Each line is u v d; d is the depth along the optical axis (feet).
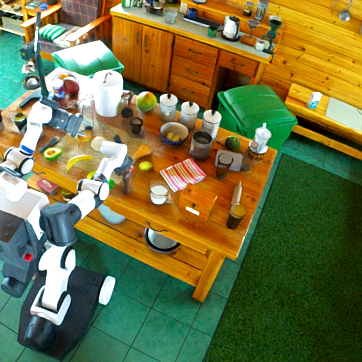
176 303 8.069
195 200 5.853
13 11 13.326
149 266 8.588
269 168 7.111
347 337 7.900
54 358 6.699
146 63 11.937
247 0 10.672
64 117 5.150
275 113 8.727
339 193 10.891
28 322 6.791
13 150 5.060
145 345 7.359
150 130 7.390
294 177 11.083
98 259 8.529
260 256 9.117
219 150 7.025
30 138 5.026
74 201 4.643
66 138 6.955
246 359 7.381
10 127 6.975
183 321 7.812
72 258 6.423
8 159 5.026
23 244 4.292
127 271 8.429
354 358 7.568
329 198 10.702
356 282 8.907
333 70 11.096
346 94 11.482
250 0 10.631
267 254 9.179
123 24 11.145
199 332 7.689
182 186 6.453
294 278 8.808
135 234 8.315
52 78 8.173
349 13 9.477
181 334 7.613
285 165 11.375
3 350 6.807
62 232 4.268
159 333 7.569
